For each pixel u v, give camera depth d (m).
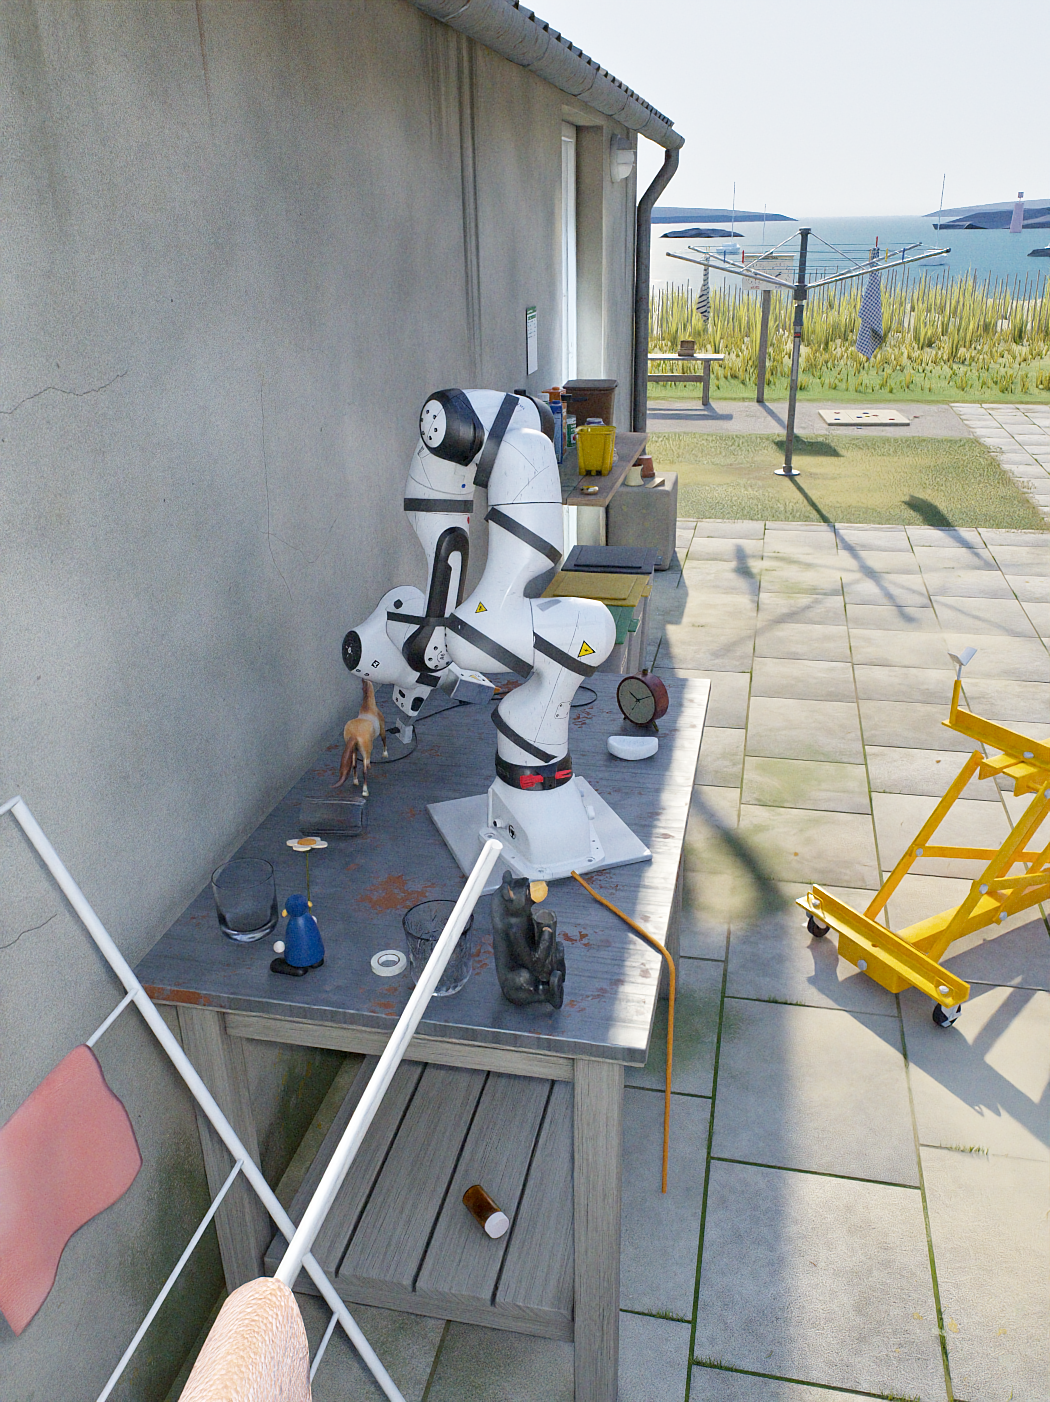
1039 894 2.907
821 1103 2.327
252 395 1.827
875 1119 2.283
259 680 1.925
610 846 1.761
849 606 5.274
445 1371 1.799
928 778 3.656
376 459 2.415
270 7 1.798
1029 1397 1.743
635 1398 1.753
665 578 5.737
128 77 1.432
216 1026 1.551
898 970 2.568
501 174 3.280
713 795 3.575
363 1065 2.136
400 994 1.449
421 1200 1.839
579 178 5.049
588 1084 1.450
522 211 3.566
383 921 1.602
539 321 3.922
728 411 10.623
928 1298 1.905
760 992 2.664
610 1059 1.367
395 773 2.032
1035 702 4.205
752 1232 2.035
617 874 1.705
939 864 3.172
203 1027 1.556
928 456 8.489
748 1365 1.800
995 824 3.374
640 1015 1.403
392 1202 1.836
